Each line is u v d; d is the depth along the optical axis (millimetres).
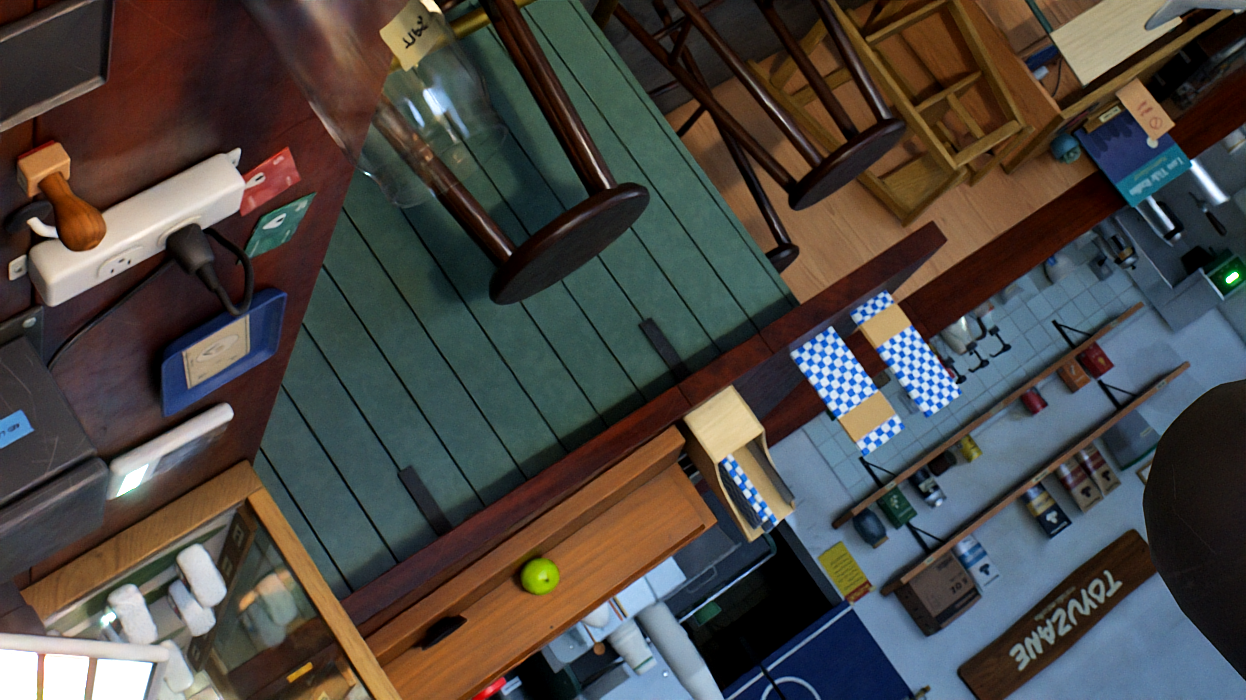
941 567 8228
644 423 3426
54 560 2126
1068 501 8772
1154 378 9183
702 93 4505
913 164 6310
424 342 3613
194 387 1856
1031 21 6347
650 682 7073
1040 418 8919
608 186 3186
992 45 6350
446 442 3541
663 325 3763
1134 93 6451
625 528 3662
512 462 3559
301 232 1670
